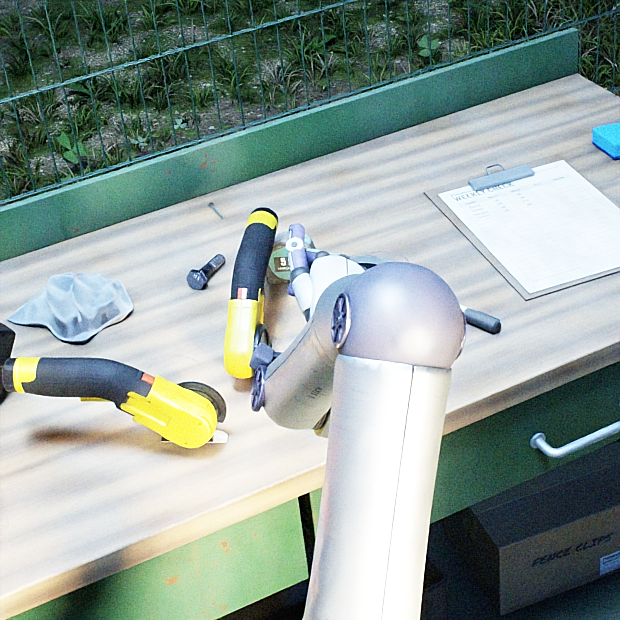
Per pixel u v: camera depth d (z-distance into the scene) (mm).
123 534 1359
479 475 1579
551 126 2023
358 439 897
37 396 1573
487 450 1563
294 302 1687
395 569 895
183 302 1713
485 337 1584
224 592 1471
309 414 1142
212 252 1810
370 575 891
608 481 2092
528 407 1559
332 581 900
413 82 2025
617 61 4146
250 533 1443
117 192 1876
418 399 895
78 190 1845
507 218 1800
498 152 1970
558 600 2100
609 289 1643
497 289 1667
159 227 1881
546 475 2117
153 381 1402
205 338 1640
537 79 2139
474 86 2085
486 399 1495
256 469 1424
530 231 1766
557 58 2137
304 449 1444
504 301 1643
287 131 1961
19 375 1404
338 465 907
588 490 2079
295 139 1975
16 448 1494
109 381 1391
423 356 892
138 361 1613
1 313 1733
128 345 1643
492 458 1575
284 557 1489
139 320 1688
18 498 1422
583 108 2064
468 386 1508
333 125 1995
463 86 2075
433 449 910
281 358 1131
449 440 1522
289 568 1502
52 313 1675
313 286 1321
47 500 1415
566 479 2105
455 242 1770
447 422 1483
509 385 1504
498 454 1576
